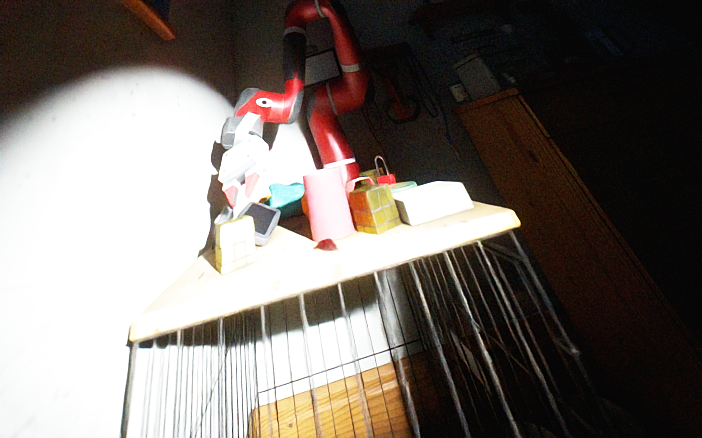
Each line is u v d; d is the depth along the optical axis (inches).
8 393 7.60
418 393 27.83
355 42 36.75
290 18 37.53
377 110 44.06
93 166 12.14
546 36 54.72
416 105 44.72
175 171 19.99
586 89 32.27
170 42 23.11
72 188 10.84
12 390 7.70
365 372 29.03
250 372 29.33
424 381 28.29
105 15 14.85
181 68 24.60
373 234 15.35
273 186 28.76
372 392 27.96
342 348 30.23
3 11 9.28
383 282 33.40
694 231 24.33
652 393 23.66
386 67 49.49
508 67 39.08
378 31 56.28
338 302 32.42
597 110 30.75
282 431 26.60
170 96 21.31
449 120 45.06
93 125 12.57
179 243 18.75
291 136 44.01
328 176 17.95
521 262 34.26
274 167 41.33
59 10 11.72
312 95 39.27
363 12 59.44
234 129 23.95
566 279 30.03
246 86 49.44
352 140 43.46
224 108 38.13
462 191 16.20
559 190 29.07
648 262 22.96
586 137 29.06
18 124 9.14
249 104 26.76
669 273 22.52
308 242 16.81
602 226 25.40
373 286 32.66
